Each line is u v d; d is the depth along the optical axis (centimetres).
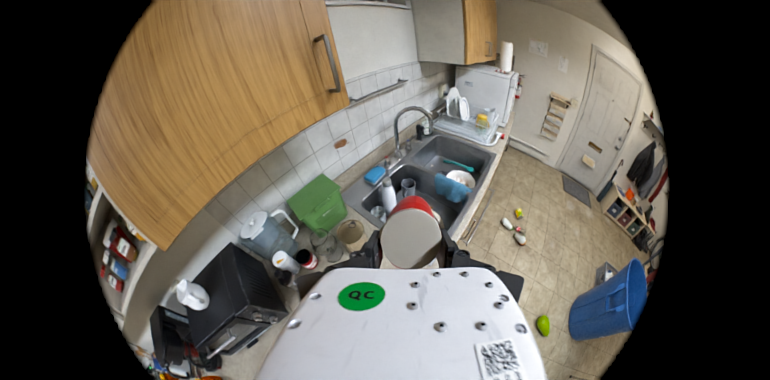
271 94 22.3
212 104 15.6
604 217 94.8
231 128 19.8
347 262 11.8
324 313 5.3
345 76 62.0
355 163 89.9
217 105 16.3
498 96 97.3
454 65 118.5
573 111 111.0
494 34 84.5
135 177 7.3
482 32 66.5
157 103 7.7
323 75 27.1
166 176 12.8
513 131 212.3
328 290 6.8
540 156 190.1
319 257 65.7
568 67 82.2
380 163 90.1
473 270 7.4
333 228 74.8
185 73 9.6
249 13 11.4
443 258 11.9
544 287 91.2
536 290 93.2
